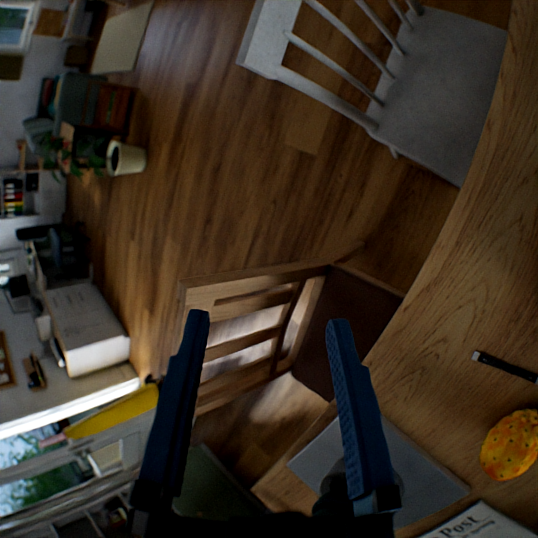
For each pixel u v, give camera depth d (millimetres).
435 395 321
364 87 486
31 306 2703
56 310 2788
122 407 2186
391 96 535
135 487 78
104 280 3226
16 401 2123
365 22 857
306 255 1299
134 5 2074
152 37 1901
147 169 2155
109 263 3014
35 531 1117
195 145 1710
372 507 75
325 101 457
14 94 2882
